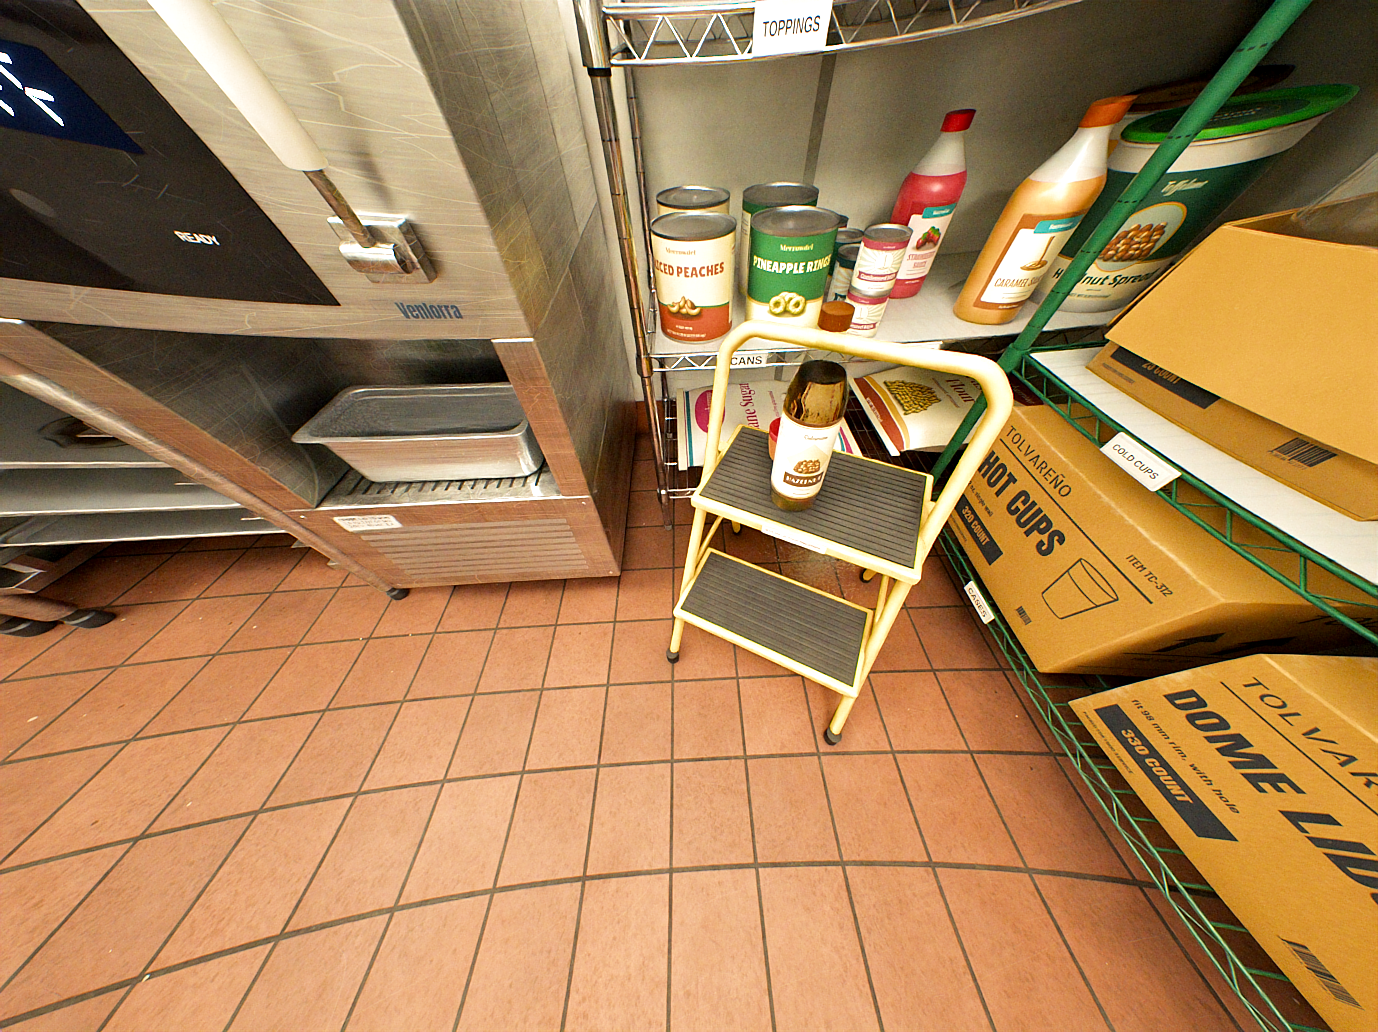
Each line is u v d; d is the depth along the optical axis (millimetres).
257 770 826
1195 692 546
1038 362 743
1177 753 575
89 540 890
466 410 771
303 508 706
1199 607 520
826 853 706
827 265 694
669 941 650
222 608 1053
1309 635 566
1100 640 625
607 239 992
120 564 1151
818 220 677
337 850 741
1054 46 831
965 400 1067
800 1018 610
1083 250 609
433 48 346
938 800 751
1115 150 708
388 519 737
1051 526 687
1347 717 459
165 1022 662
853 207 968
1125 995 639
